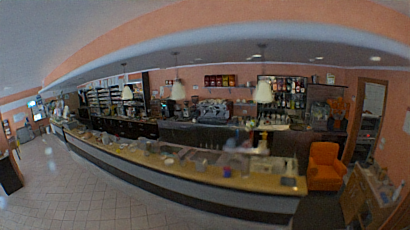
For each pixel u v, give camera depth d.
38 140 4.854
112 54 1.402
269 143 3.233
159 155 2.169
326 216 1.655
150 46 1.202
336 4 0.772
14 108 3.754
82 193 2.382
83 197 2.274
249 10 1.079
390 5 0.442
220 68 3.769
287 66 3.182
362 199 1.159
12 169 1.490
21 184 1.673
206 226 1.960
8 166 1.369
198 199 1.848
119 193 2.626
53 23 0.817
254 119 3.814
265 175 1.620
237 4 1.094
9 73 1.209
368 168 1.360
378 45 0.570
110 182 2.758
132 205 2.353
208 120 3.622
